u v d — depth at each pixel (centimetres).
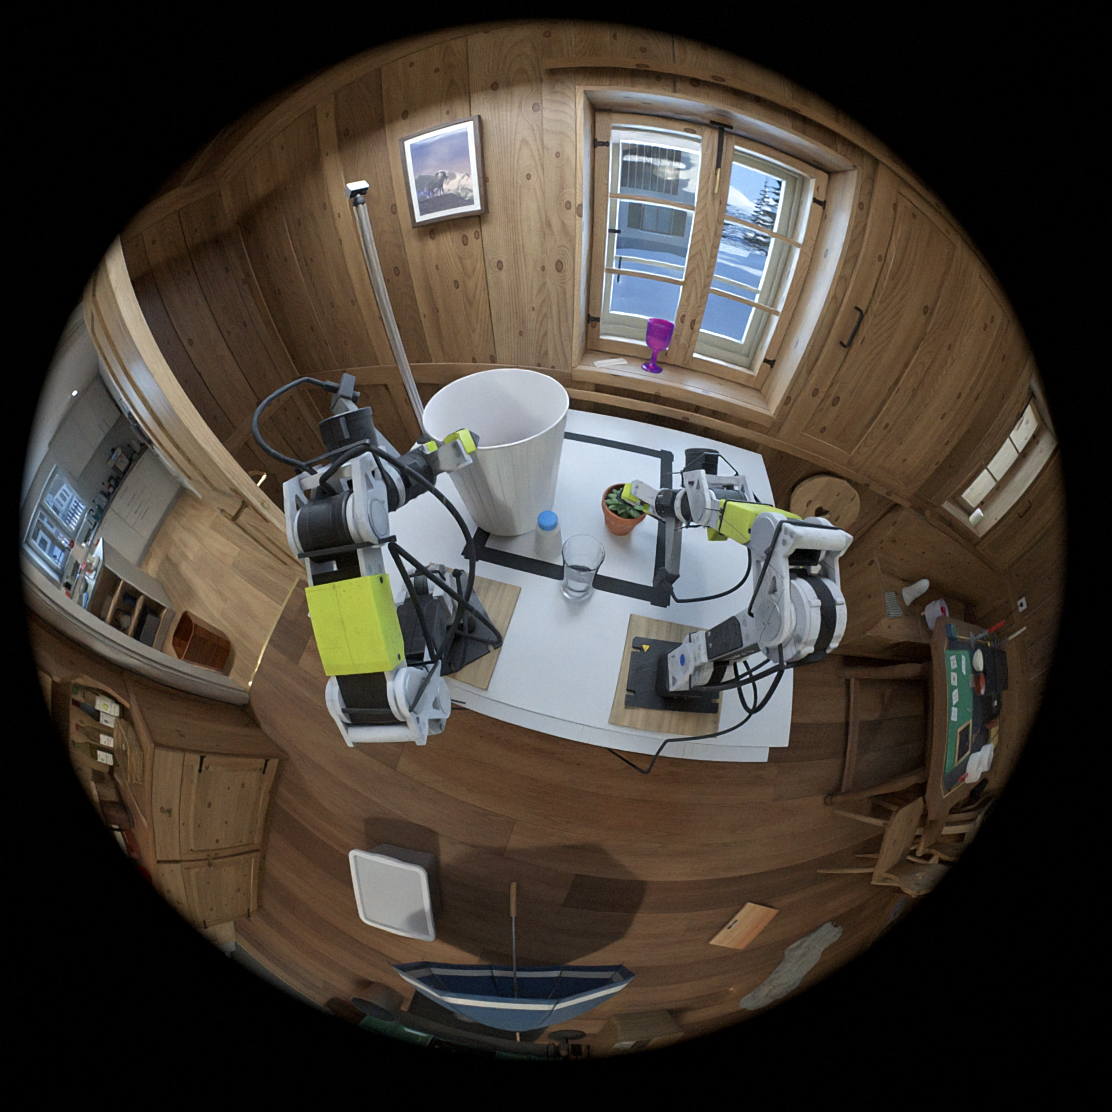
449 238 56.9
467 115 21.5
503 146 31.3
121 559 91.2
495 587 59.0
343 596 20.1
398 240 57.1
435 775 103.0
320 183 32.8
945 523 62.2
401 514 70.7
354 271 65.4
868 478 71.7
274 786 84.3
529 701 48.3
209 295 47.0
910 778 35.4
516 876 77.0
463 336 86.4
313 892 52.5
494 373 55.1
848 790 66.9
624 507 59.2
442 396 52.1
